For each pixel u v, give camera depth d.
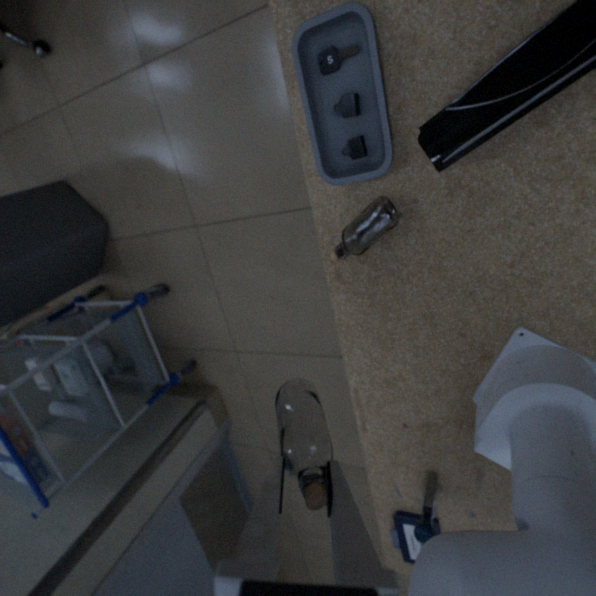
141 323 2.150
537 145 0.390
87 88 1.619
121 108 1.586
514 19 0.356
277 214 1.477
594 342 0.444
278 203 1.455
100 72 1.556
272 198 1.457
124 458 1.768
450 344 0.525
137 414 1.781
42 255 1.631
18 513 1.624
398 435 0.634
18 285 1.615
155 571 1.818
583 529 0.297
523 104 0.347
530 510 0.336
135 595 1.716
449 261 0.479
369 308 0.557
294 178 1.384
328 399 1.769
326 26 0.419
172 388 2.184
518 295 0.459
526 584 0.288
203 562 2.104
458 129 0.373
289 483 2.177
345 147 0.467
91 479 1.699
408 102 0.425
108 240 1.977
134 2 1.363
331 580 2.426
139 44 1.426
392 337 0.560
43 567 1.354
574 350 0.457
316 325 1.619
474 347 0.512
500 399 0.443
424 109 0.421
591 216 0.395
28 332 1.836
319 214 0.529
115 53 1.487
